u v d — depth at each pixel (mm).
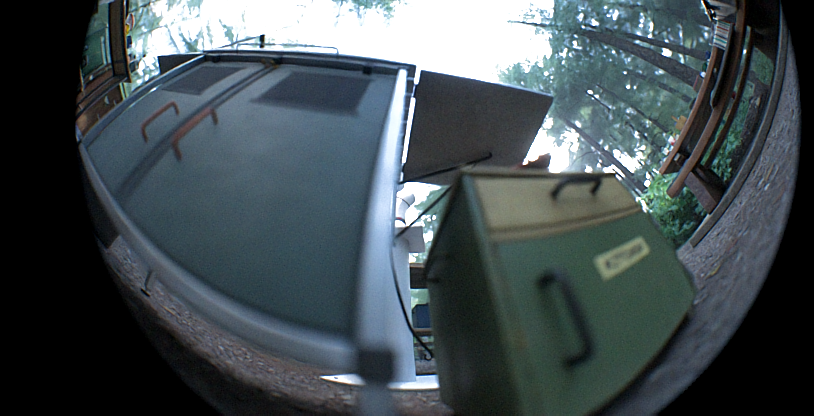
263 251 125
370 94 449
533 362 93
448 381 179
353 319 107
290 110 325
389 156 252
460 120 728
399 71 558
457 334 209
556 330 120
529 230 237
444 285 309
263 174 196
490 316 153
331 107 365
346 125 328
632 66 12926
